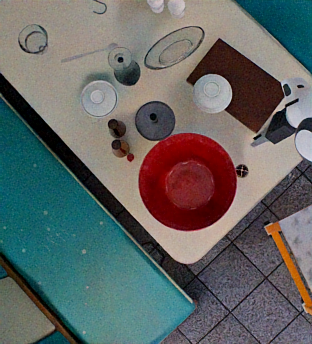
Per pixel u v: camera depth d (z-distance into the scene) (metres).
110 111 2.122
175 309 2.337
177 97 2.172
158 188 2.110
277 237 2.623
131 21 2.219
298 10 2.442
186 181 2.129
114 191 2.149
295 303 2.781
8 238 2.419
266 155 2.124
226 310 2.801
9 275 2.396
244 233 2.838
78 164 2.936
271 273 2.808
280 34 2.436
